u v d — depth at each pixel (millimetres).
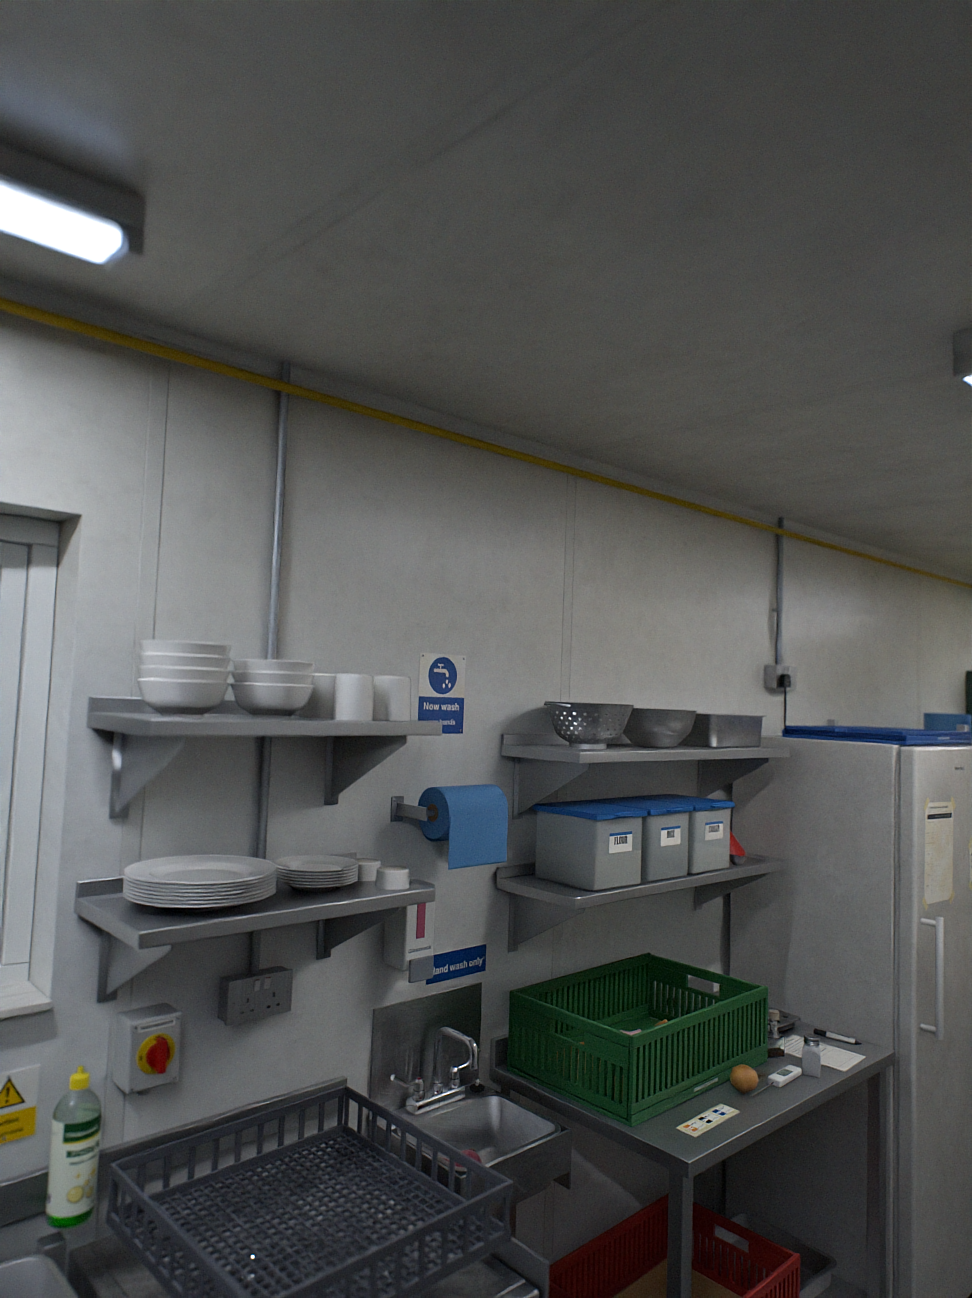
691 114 1098
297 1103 1840
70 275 1595
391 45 1001
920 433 2312
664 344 1799
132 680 1750
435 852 2249
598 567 2694
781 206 1291
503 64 1024
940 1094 2709
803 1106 2216
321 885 1772
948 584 4490
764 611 3321
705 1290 2479
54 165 1250
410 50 1007
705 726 2698
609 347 1824
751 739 2829
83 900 1644
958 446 2413
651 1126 2049
